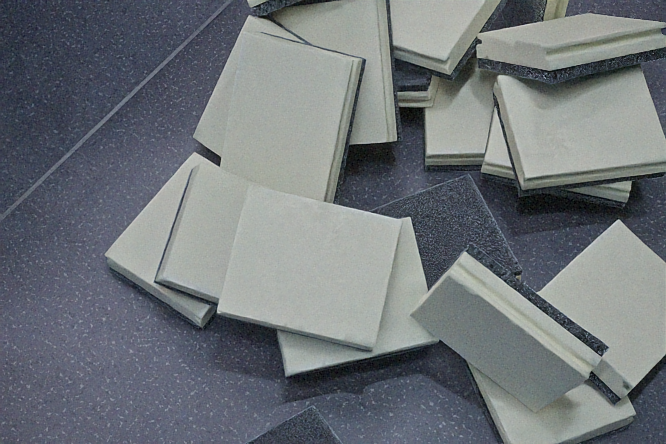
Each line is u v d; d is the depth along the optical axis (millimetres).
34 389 917
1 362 927
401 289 888
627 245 923
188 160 978
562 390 824
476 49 971
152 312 945
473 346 855
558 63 899
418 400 908
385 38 952
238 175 949
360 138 961
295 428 871
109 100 1039
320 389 913
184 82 1047
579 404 877
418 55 965
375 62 946
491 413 888
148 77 1050
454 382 915
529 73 920
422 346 900
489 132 972
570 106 932
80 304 949
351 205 987
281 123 927
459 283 802
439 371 919
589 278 894
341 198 991
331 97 907
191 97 1039
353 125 962
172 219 953
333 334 850
